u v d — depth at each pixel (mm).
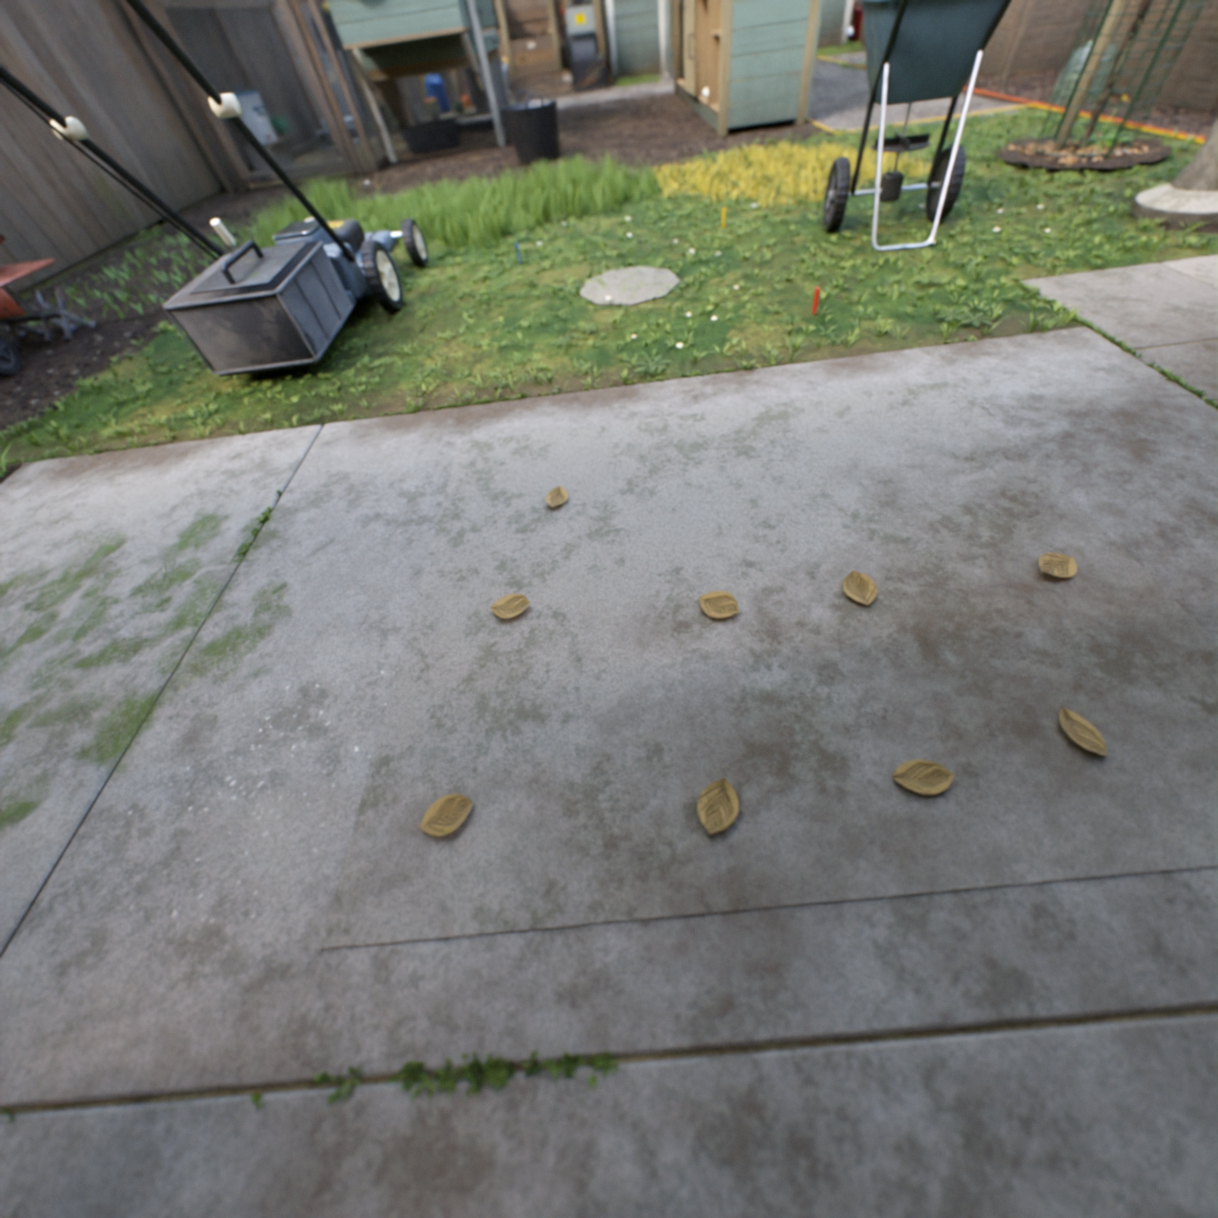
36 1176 491
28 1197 482
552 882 609
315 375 1630
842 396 1234
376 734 766
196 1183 477
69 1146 503
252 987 573
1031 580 825
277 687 841
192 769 759
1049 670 721
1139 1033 479
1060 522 900
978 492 970
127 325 2147
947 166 1849
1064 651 738
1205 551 832
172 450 1400
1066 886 559
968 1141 446
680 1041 508
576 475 1134
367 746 754
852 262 1769
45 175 2742
